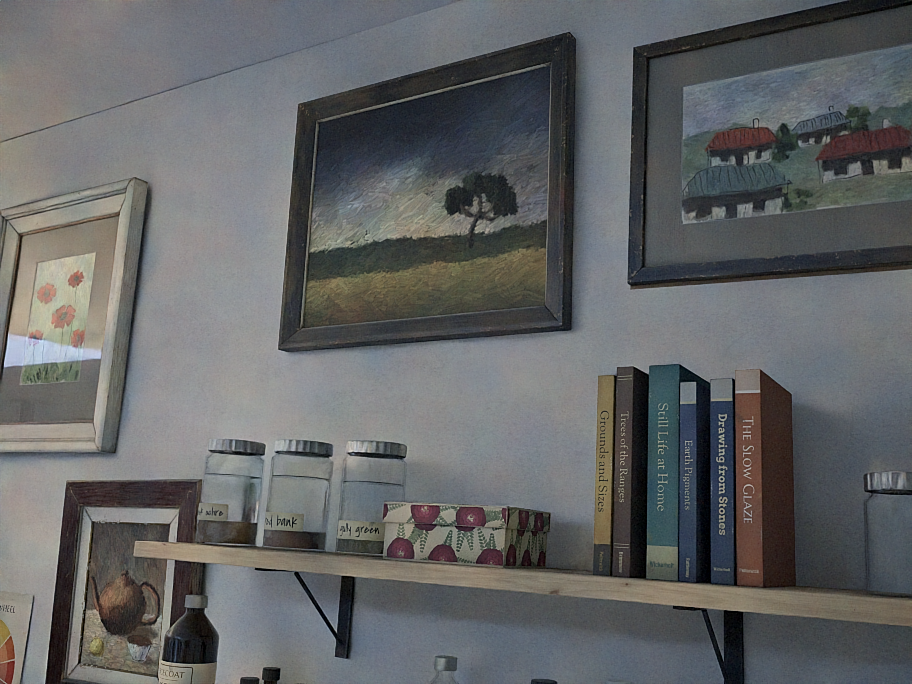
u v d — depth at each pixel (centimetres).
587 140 129.5
